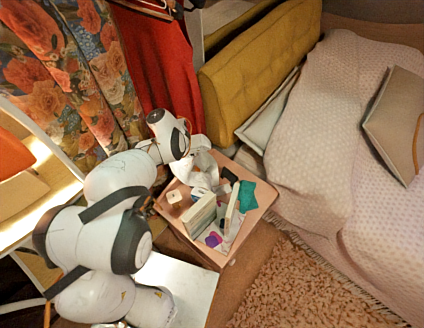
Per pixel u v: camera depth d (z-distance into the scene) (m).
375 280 1.117
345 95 1.205
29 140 0.819
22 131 0.875
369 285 1.245
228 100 1.043
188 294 0.938
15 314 0.999
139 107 0.938
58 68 0.590
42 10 0.534
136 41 0.842
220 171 1.203
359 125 1.086
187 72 0.830
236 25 1.057
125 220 0.400
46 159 0.771
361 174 1.123
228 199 1.116
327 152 0.994
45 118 0.647
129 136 0.948
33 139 0.821
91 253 0.374
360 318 1.335
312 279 1.449
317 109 1.105
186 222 0.789
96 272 0.412
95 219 0.399
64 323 1.371
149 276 0.977
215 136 1.245
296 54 1.382
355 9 1.590
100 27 0.636
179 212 1.083
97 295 0.394
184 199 1.119
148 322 0.575
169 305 0.614
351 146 1.028
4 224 0.650
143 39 0.810
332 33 1.527
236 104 1.097
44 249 0.388
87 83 0.679
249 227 1.040
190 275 0.978
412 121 1.023
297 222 1.193
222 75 0.977
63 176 0.733
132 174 0.456
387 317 1.302
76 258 0.381
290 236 1.577
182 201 1.113
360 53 1.376
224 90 1.002
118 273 0.387
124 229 0.389
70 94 0.654
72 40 0.594
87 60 0.653
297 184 1.032
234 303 1.411
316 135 1.026
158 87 0.984
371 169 1.160
